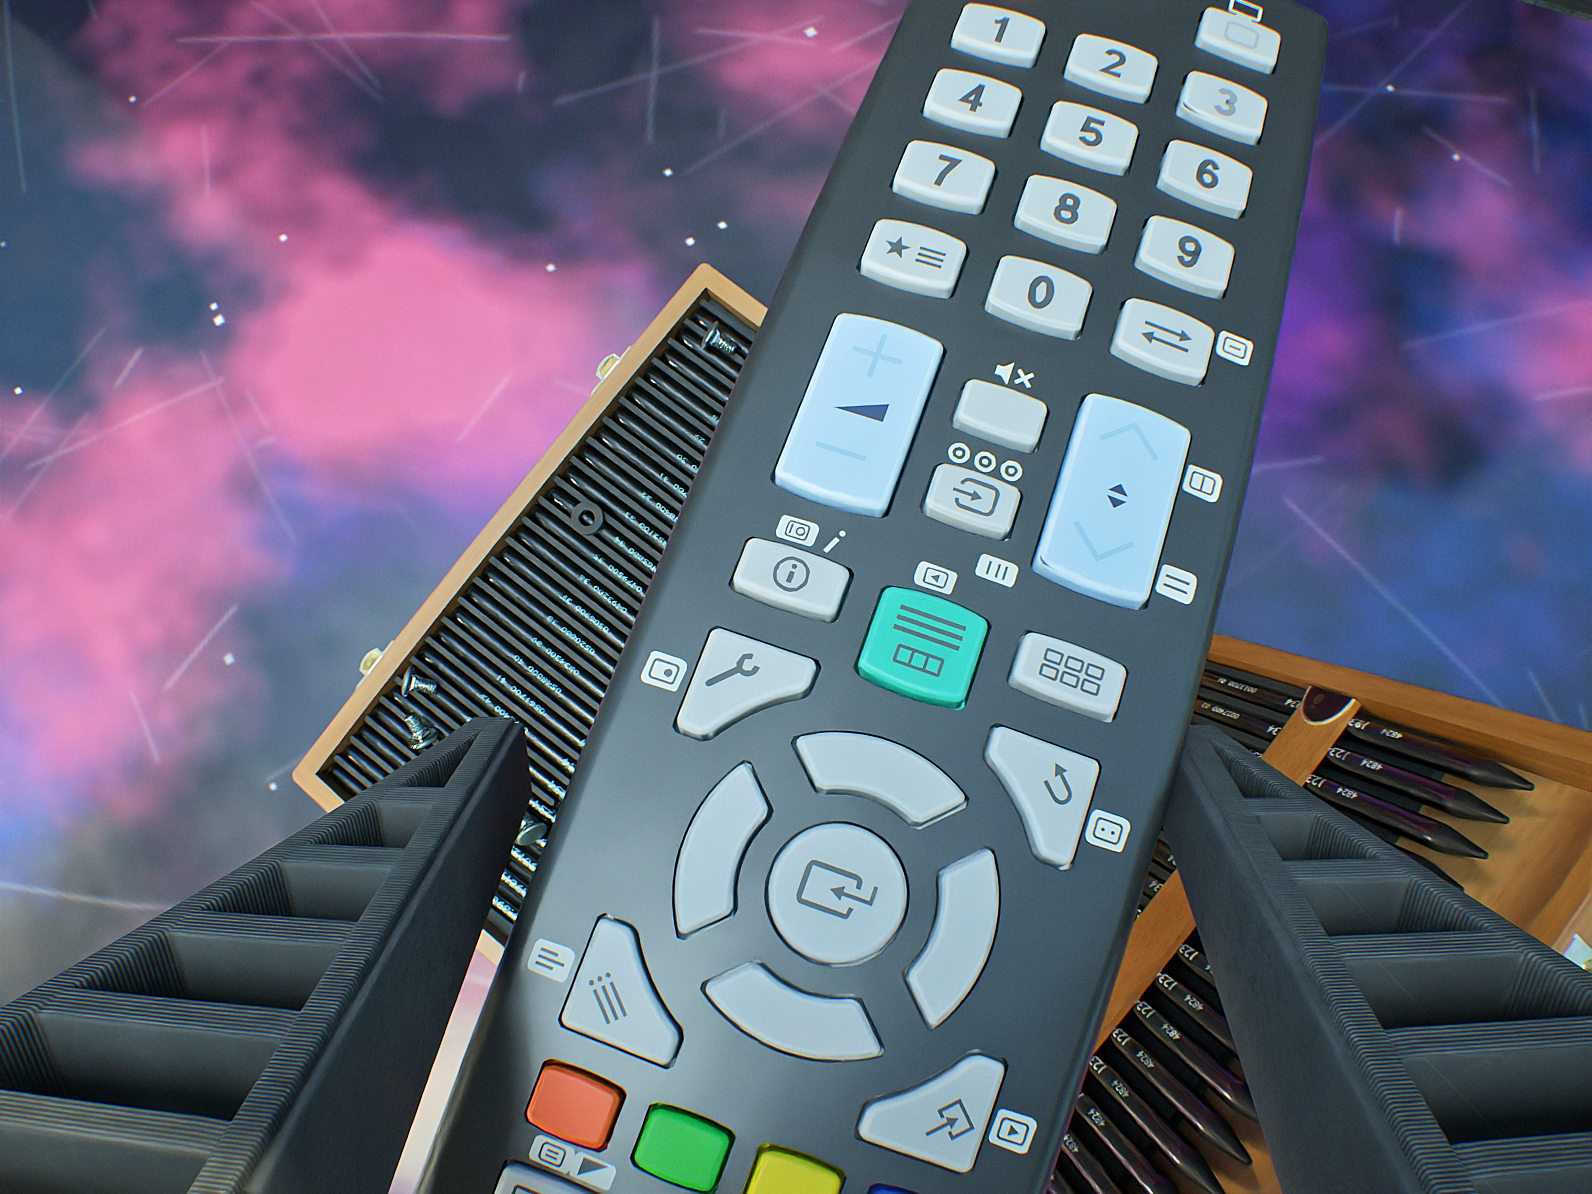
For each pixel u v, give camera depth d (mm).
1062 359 117
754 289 496
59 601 509
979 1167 96
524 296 504
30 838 498
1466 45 481
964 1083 96
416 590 494
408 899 89
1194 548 112
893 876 101
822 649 108
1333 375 471
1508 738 271
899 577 110
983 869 101
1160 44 130
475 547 475
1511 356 465
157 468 511
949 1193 95
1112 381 116
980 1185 95
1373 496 464
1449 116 478
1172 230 120
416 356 506
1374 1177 64
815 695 107
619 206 505
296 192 521
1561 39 478
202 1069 75
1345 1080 70
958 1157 94
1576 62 476
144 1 542
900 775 103
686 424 478
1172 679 108
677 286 499
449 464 499
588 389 497
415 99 521
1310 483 467
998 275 118
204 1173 61
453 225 511
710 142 505
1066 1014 99
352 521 500
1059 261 120
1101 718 107
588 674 471
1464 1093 71
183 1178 64
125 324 521
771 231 498
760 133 504
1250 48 129
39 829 498
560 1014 100
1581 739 251
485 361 503
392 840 105
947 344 117
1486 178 474
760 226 499
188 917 85
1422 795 291
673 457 477
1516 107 476
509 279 506
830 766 103
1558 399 461
